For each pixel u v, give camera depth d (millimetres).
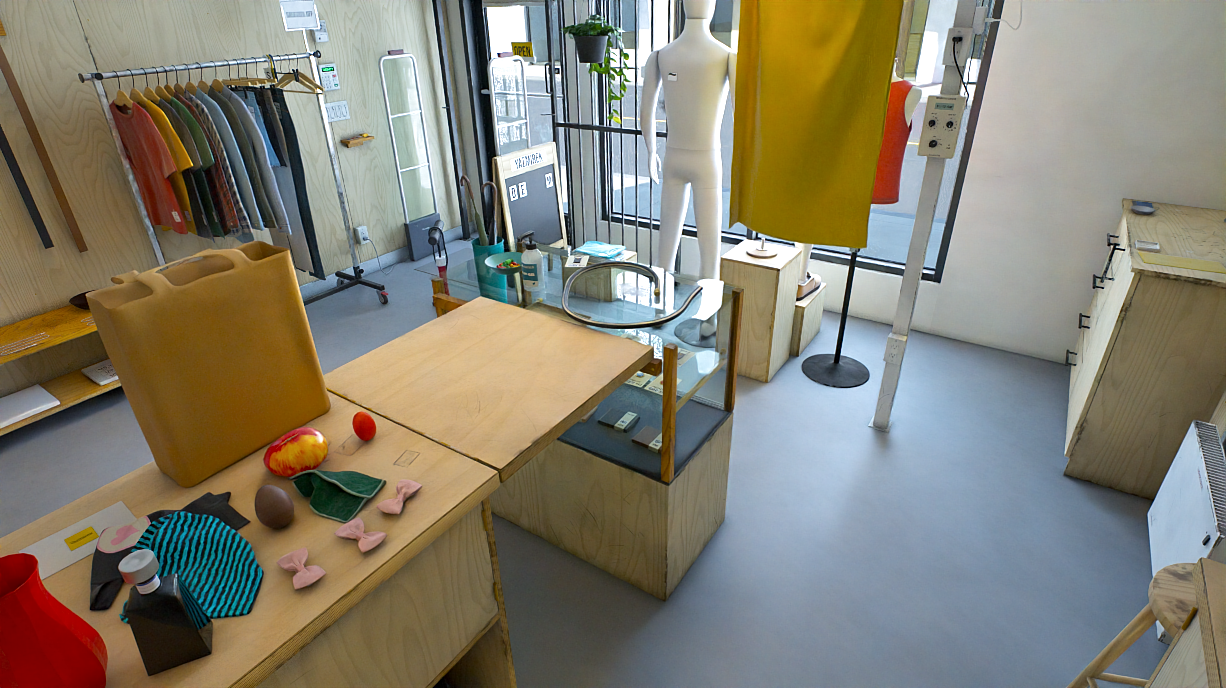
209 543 1055
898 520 2387
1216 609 963
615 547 2124
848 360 3402
